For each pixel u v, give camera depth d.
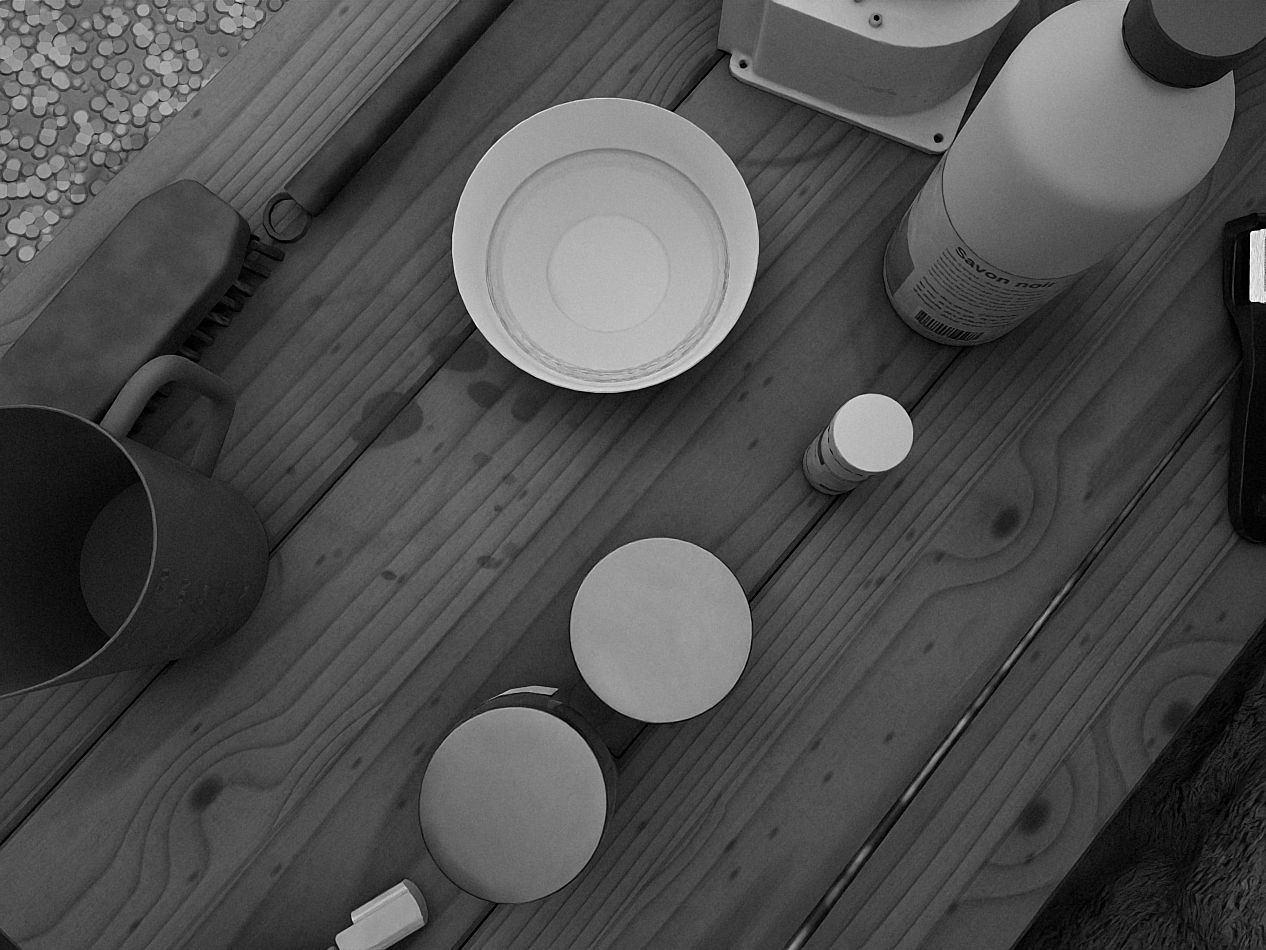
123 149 1.421
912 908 0.513
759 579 0.536
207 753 0.524
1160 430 0.547
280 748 0.524
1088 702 0.527
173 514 0.418
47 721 0.526
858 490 0.542
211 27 1.444
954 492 0.542
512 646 0.531
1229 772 0.613
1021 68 0.368
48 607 0.500
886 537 0.539
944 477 0.543
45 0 1.450
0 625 0.463
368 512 0.541
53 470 0.480
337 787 0.521
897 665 0.530
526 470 0.544
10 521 0.477
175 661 0.531
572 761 0.421
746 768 0.522
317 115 0.573
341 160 0.543
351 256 0.561
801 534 0.540
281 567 0.537
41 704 0.528
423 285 0.559
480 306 0.516
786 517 0.540
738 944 0.511
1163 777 0.664
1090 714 0.526
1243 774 0.603
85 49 1.440
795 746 0.524
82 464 0.490
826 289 0.558
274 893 0.514
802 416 0.548
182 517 0.427
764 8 0.513
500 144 0.513
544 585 0.535
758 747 0.524
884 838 0.517
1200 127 0.346
